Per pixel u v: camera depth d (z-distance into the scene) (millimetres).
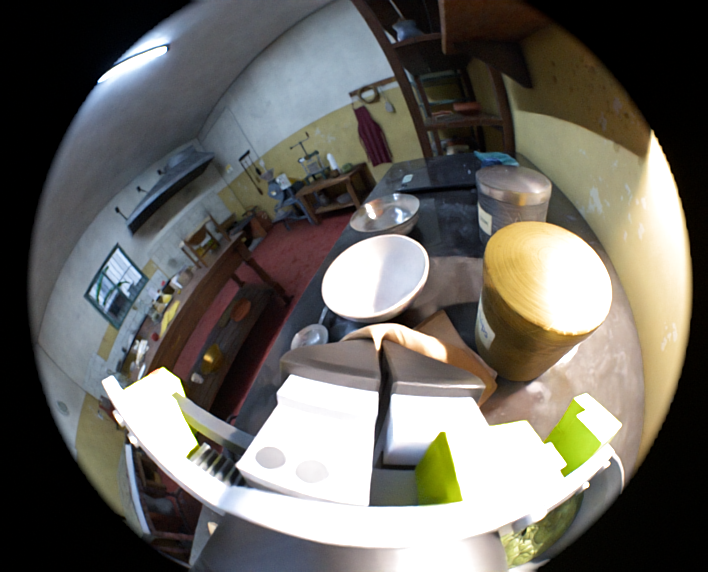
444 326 193
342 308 230
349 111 1687
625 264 84
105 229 1129
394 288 258
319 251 2205
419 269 224
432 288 243
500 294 94
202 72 701
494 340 122
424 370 51
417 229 339
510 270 97
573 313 61
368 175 2378
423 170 496
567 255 79
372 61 1078
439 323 199
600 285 56
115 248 1425
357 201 2205
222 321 1659
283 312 1731
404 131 1722
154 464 752
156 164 1740
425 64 545
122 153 693
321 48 983
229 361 1253
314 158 2381
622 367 55
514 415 112
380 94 1417
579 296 63
